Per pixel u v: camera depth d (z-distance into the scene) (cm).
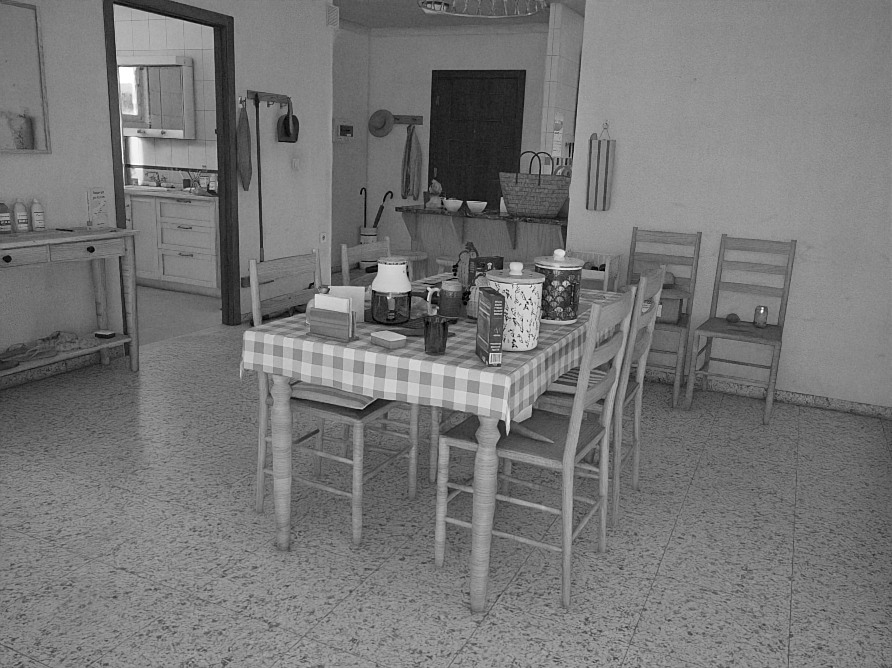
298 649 198.2
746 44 397.0
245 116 515.3
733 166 411.7
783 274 407.6
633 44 420.9
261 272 253.5
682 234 428.2
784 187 403.0
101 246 394.1
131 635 200.7
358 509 248.1
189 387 403.5
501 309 194.3
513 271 213.4
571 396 274.0
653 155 428.3
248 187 527.3
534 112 724.9
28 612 208.3
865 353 402.6
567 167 475.5
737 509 290.5
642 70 421.6
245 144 517.6
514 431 233.8
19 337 391.8
